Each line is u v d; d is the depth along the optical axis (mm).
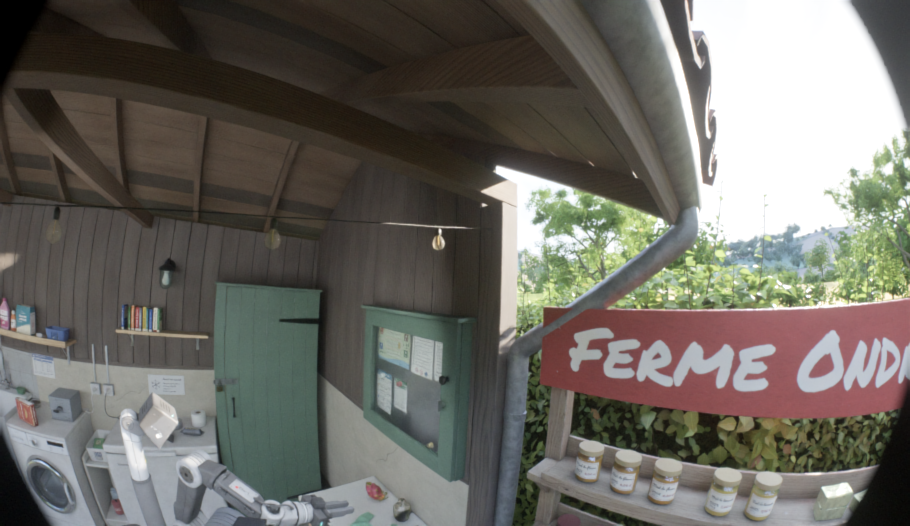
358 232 1874
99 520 614
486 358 953
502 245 967
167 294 1656
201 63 387
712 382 472
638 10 160
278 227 2402
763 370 389
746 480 374
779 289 663
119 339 1351
